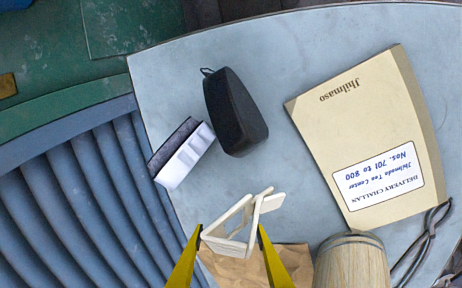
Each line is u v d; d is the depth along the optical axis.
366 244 0.255
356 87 0.204
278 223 0.327
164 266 0.742
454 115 0.181
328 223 0.295
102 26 0.517
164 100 0.310
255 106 0.256
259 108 0.265
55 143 0.389
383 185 0.231
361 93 0.204
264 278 0.373
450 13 0.143
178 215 0.407
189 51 0.266
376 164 0.226
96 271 0.477
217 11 0.950
